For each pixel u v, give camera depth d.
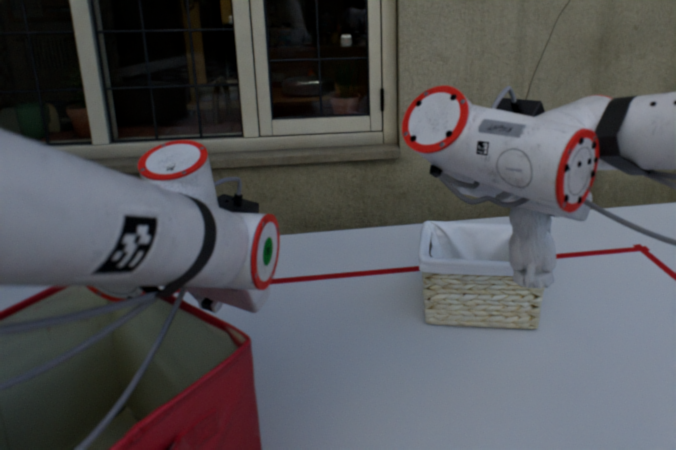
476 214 1.609
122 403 0.423
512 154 0.457
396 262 1.156
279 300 1.020
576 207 0.463
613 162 0.494
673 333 0.919
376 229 1.311
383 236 1.275
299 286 1.066
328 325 0.945
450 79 1.488
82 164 0.285
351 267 1.137
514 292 0.908
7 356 0.557
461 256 1.032
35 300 0.576
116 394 0.677
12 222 0.225
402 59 1.452
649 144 0.469
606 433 0.716
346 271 1.121
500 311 0.923
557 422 0.734
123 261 0.313
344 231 1.302
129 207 0.309
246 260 0.496
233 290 0.681
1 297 1.034
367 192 1.534
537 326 0.922
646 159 0.479
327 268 1.133
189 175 0.591
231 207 0.744
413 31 1.437
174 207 0.368
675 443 0.700
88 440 0.382
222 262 0.448
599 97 0.566
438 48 1.460
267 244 0.533
